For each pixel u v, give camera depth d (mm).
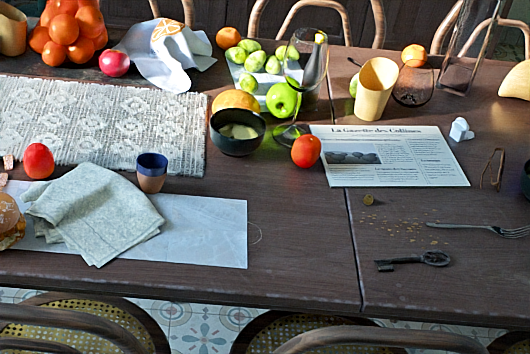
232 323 2228
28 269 1272
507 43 3674
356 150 1593
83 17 1703
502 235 1425
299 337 1095
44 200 1359
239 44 1835
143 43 1832
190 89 1727
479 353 1090
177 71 1705
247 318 2247
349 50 1922
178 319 2223
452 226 1430
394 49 3191
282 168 1534
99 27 1722
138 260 1308
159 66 1771
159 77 1742
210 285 1278
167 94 1695
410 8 3067
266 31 3161
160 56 1792
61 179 1398
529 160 1516
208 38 1911
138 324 1599
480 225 1451
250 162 1541
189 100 1693
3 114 1586
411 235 1413
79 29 1719
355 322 1648
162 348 1553
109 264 1295
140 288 1273
